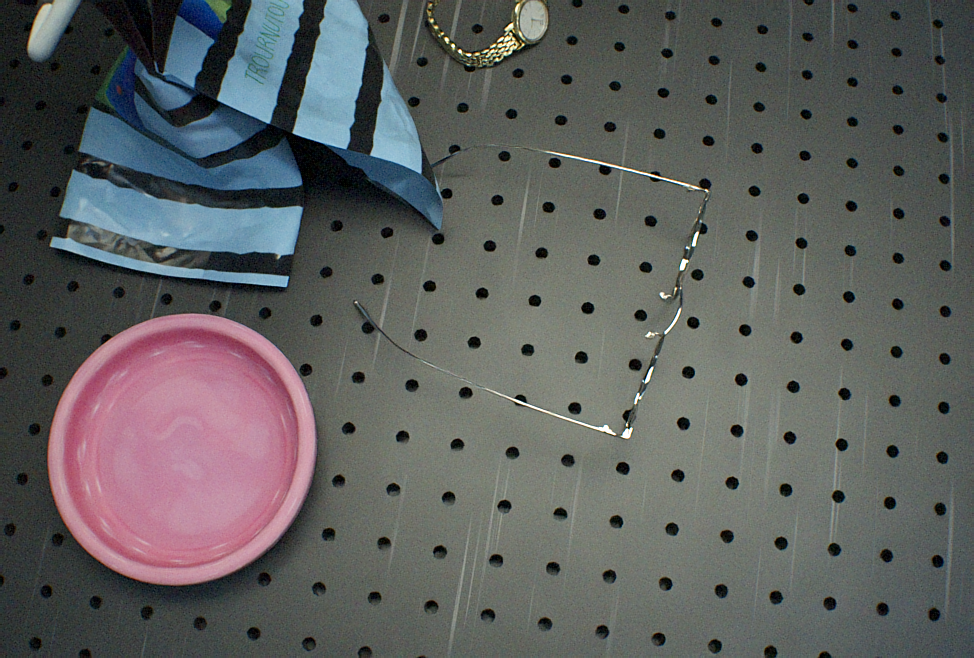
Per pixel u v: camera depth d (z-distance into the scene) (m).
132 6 0.393
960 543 0.454
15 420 0.477
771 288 0.494
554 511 0.462
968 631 0.442
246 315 0.492
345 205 0.510
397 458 0.470
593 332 0.488
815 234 0.502
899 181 0.511
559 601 0.450
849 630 0.443
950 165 0.514
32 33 0.246
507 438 0.473
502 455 0.470
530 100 0.527
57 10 0.237
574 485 0.466
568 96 0.527
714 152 0.517
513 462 0.469
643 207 0.508
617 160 0.516
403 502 0.464
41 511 0.463
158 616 0.449
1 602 0.450
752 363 0.482
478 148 0.518
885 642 0.441
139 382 0.473
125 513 0.455
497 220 0.506
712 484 0.465
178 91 0.432
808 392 0.478
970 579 0.449
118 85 0.473
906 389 0.477
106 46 0.542
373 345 0.487
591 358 0.484
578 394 0.479
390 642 0.445
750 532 0.458
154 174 0.508
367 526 0.461
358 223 0.506
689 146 0.518
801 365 0.482
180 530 0.452
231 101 0.438
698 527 0.459
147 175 0.508
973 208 0.506
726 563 0.454
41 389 0.482
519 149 0.518
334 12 0.509
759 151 0.523
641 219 0.506
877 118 0.523
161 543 0.450
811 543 0.456
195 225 0.504
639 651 0.442
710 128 0.521
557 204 0.508
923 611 0.445
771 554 0.455
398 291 0.495
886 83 0.529
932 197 0.508
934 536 0.455
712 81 0.530
